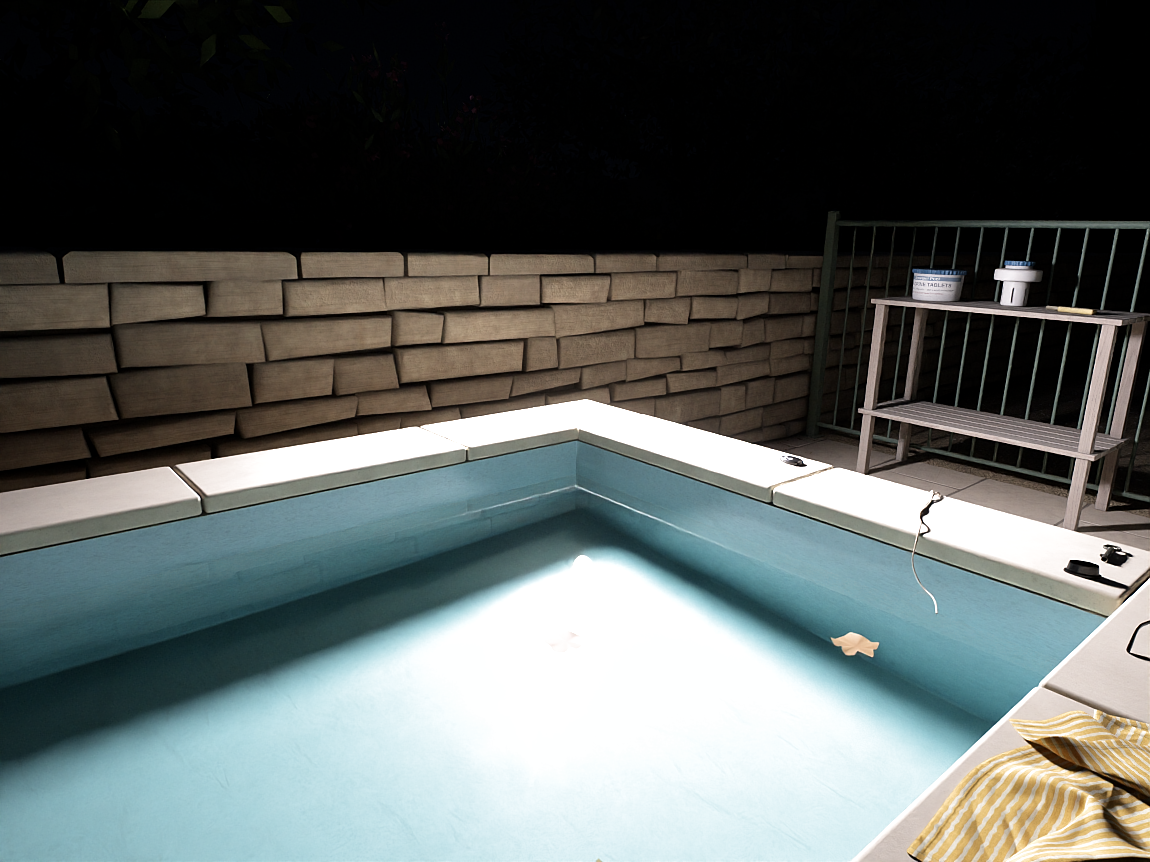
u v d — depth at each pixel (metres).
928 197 8.474
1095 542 1.322
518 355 2.765
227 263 2.044
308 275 2.192
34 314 1.808
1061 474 3.484
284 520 1.562
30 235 6.411
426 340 2.500
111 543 1.361
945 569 1.317
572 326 2.901
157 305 1.974
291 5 3.436
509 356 2.740
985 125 10.880
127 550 1.381
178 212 9.670
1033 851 0.622
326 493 1.610
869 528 1.417
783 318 3.777
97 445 1.954
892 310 4.470
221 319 2.135
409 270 2.392
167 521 1.419
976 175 8.714
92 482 1.506
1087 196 11.760
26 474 1.870
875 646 1.130
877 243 8.725
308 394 2.279
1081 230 13.161
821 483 1.607
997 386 5.585
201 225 7.377
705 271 3.332
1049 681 0.898
